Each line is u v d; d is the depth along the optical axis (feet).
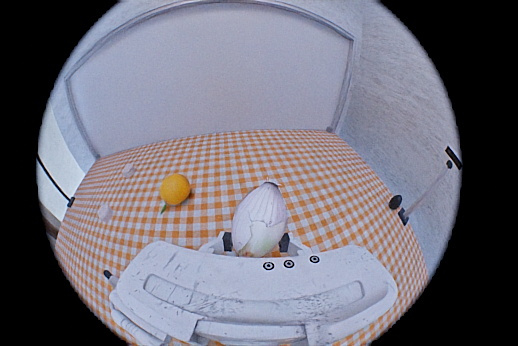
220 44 0.897
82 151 1.093
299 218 0.812
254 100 1.474
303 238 0.700
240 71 1.179
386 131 1.219
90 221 0.503
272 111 1.624
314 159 1.319
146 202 0.826
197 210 0.836
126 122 1.166
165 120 1.375
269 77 1.278
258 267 0.230
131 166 1.027
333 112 1.744
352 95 1.741
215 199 0.916
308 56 1.081
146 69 0.830
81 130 0.736
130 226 0.638
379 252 0.489
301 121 1.804
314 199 0.929
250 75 1.232
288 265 0.227
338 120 1.769
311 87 1.414
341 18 0.606
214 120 1.564
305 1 0.513
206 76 1.141
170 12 0.407
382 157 1.396
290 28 0.799
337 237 0.673
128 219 0.675
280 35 0.877
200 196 0.927
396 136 1.034
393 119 1.014
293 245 0.341
